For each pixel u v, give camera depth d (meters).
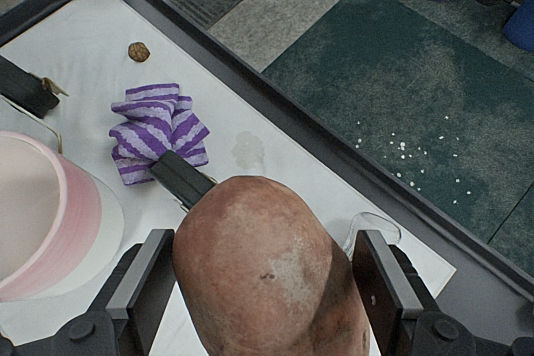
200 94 0.422
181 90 0.424
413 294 0.084
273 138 0.401
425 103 1.396
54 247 0.243
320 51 1.490
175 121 0.381
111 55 0.442
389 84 1.429
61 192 0.248
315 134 0.402
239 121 0.409
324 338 0.102
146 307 0.089
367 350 0.122
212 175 0.385
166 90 0.409
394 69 1.454
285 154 0.394
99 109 0.415
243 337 0.095
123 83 0.427
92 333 0.072
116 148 0.359
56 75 0.431
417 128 1.358
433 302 0.087
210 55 0.443
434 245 0.358
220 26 1.538
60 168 0.255
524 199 1.256
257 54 1.486
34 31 0.454
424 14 1.551
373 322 0.098
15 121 0.409
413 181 1.281
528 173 1.290
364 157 0.369
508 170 1.294
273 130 0.405
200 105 0.417
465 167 1.299
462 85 1.423
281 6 1.575
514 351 0.070
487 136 1.343
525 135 1.343
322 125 0.383
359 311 0.116
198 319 0.101
